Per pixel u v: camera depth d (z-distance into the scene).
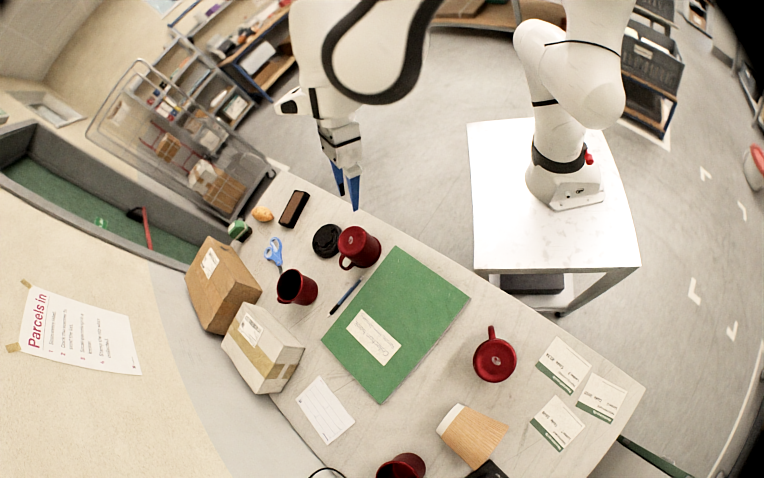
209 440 0.415
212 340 0.761
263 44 2.717
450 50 2.054
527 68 0.325
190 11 2.099
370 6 0.157
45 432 0.136
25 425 0.107
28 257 0.313
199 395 0.514
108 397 0.307
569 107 0.264
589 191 0.468
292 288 0.741
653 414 0.611
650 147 0.960
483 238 0.592
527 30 0.277
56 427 0.163
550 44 0.239
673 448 0.427
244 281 0.771
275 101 3.204
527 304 0.997
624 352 0.835
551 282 0.891
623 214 0.431
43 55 0.748
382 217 1.749
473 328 0.517
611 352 0.876
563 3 0.175
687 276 0.698
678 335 0.660
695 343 0.568
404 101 2.049
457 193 1.558
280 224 0.867
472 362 0.494
